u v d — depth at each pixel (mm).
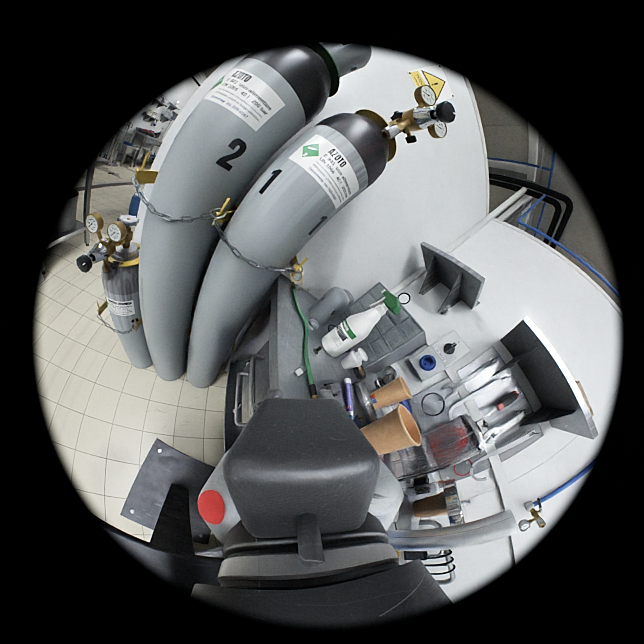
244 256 248
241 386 753
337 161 141
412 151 208
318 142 113
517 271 286
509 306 318
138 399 324
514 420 188
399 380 394
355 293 746
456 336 434
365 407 350
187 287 278
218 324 362
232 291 300
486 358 355
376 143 114
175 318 309
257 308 652
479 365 369
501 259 350
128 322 226
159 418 378
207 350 431
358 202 380
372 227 469
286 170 148
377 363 543
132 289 189
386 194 359
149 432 295
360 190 220
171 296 247
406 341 476
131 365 355
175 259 190
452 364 442
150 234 116
